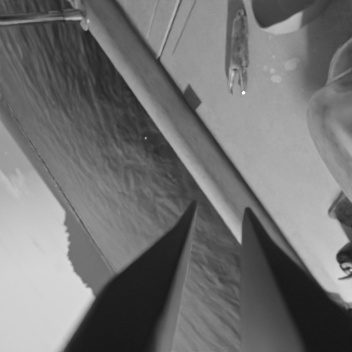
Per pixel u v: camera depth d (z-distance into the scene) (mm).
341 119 184
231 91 435
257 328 72
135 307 51
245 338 84
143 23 542
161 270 63
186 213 97
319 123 216
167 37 517
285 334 53
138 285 57
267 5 305
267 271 69
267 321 65
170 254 70
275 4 305
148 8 504
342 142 186
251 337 77
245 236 100
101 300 52
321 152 261
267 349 63
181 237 79
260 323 70
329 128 199
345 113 182
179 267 68
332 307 55
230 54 388
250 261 88
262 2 303
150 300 53
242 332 89
